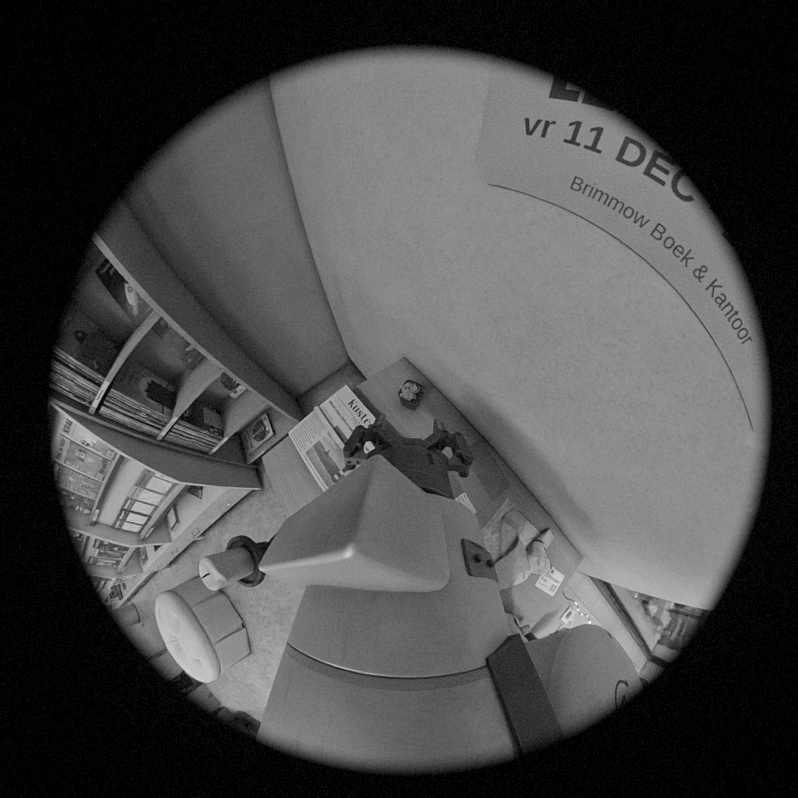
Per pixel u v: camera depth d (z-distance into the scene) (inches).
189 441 19.09
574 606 14.26
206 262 11.45
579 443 7.74
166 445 14.29
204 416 22.43
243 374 23.73
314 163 6.61
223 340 20.27
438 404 18.47
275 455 15.35
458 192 4.53
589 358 5.27
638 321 2.75
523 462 13.67
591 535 9.03
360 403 16.88
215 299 16.63
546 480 11.98
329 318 38.99
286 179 9.98
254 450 37.98
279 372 39.47
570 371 6.44
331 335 43.59
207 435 22.34
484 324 9.35
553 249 3.88
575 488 9.31
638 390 3.73
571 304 4.74
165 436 14.19
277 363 37.15
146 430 10.30
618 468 5.68
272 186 9.70
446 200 5.21
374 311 19.96
